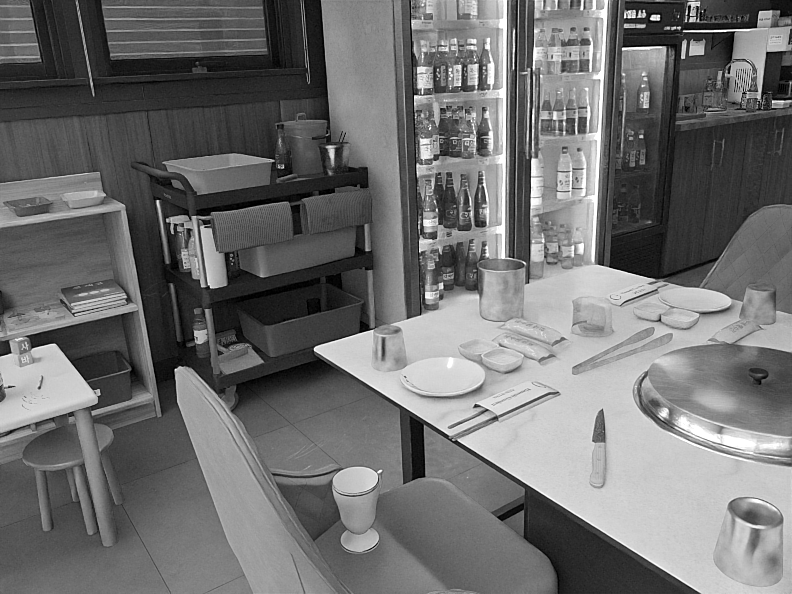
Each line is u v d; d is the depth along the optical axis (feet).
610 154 11.229
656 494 2.992
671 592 3.361
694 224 13.468
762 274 6.023
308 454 7.889
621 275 5.941
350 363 4.439
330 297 10.657
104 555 6.382
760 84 15.572
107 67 8.560
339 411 8.835
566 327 4.865
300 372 10.011
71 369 6.569
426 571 3.845
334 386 9.527
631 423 3.572
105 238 8.965
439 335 4.825
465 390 3.871
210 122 9.418
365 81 9.250
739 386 3.643
